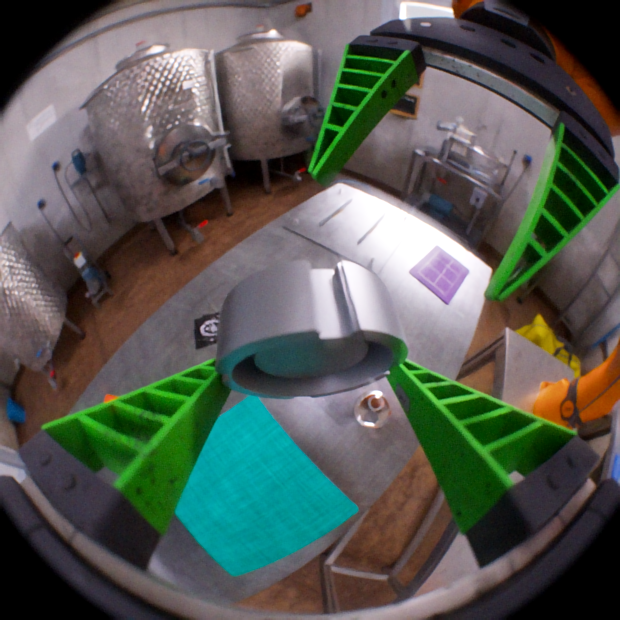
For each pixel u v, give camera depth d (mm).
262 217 1924
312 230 609
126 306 1438
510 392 348
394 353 66
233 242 1755
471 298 501
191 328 458
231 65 932
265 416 367
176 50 448
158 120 783
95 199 1286
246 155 1744
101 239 1588
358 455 331
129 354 417
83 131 708
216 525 245
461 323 463
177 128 872
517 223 1321
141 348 427
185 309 483
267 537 242
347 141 66
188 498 269
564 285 1156
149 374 397
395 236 604
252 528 250
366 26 717
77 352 1193
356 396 388
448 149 1115
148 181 1075
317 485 302
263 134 1564
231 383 74
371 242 586
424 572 169
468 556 153
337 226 619
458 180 1530
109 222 1575
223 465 315
